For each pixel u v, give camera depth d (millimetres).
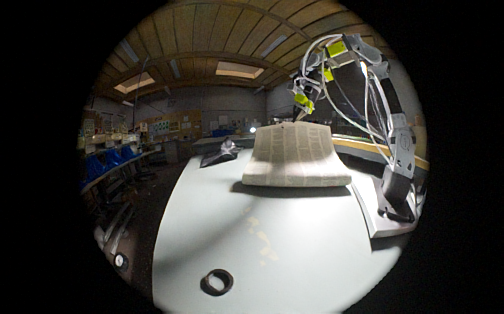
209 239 107
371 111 1603
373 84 1051
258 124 7706
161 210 925
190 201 189
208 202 193
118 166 491
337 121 3134
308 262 64
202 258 74
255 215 160
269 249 94
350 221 97
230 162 480
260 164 283
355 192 156
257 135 382
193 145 710
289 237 109
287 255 81
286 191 228
